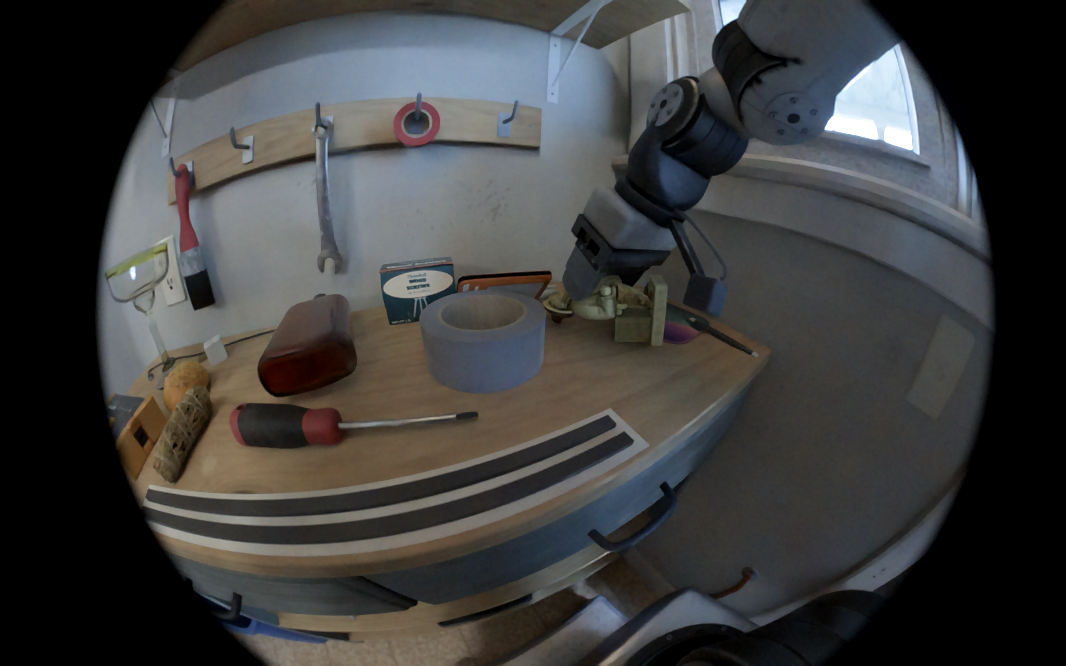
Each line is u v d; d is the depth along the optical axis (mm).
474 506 112
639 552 595
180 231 111
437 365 203
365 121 241
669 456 190
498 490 122
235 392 138
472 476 129
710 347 284
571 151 420
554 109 372
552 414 188
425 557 89
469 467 134
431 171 331
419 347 259
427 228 363
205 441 77
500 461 141
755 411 321
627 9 208
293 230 256
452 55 260
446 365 197
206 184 130
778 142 105
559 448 152
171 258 118
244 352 196
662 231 209
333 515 88
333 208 279
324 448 127
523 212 427
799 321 253
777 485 269
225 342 202
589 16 240
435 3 186
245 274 228
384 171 298
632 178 188
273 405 117
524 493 122
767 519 271
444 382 207
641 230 195
